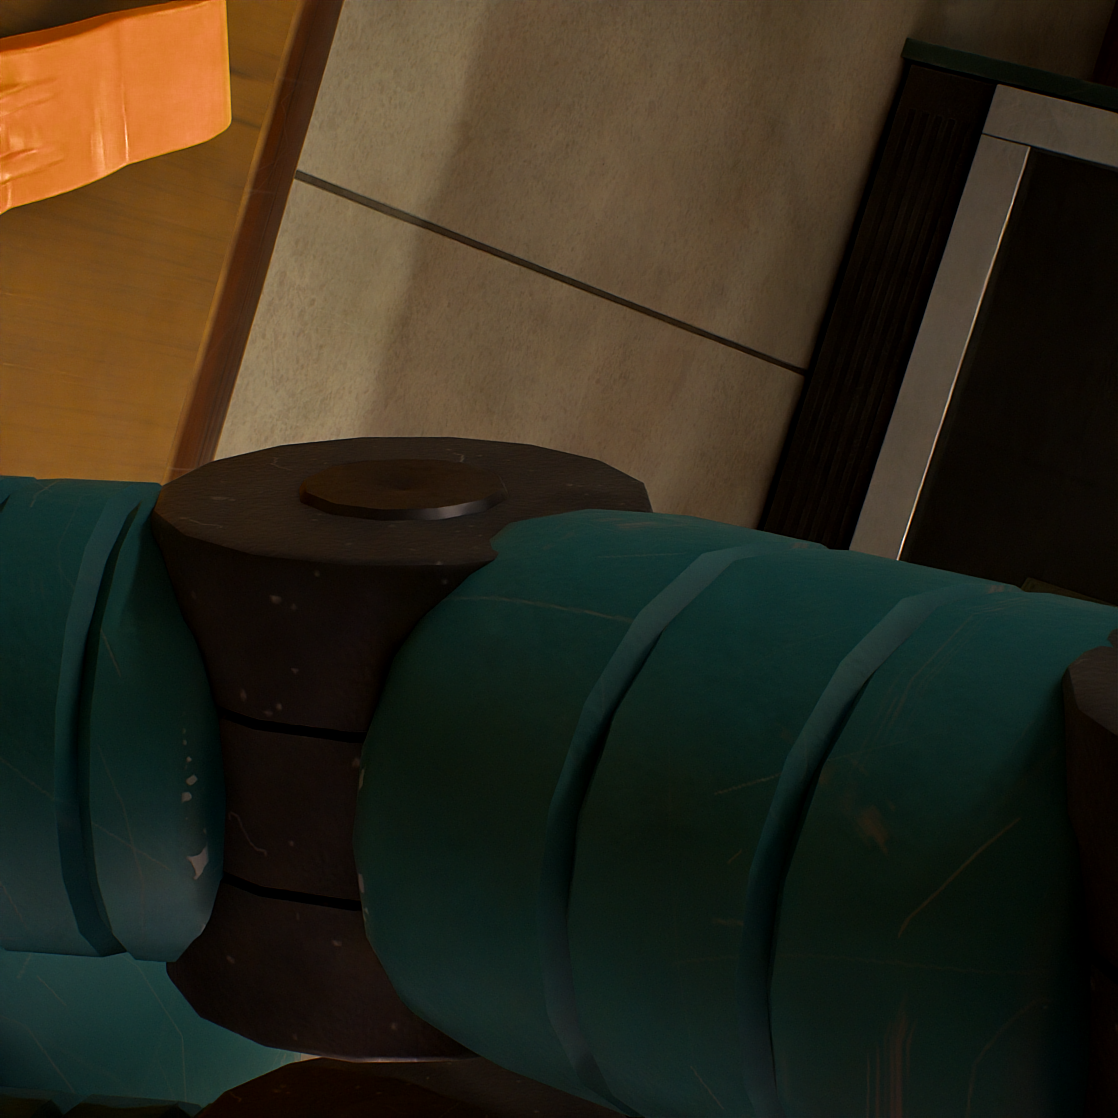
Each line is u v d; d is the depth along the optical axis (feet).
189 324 1.199
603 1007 0.412
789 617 0.411
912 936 0.374
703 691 0.406
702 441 8.090
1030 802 0.371
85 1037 0.594
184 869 0.462
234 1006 0.471
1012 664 0.389
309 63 1.217
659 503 7.956
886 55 8.420
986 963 0.368
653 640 0.420
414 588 0.441
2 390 1.101
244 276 1.223
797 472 8.554
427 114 6.213
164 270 1.171
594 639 0.421
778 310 8.288
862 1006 0.380
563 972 0.419
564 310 7.080
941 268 8.339
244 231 1.213
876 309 8.484
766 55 7.674
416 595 0.441
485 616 0.433
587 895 0.408
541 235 6.851
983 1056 0.369
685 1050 0.404
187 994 0.483
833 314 8.546
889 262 8.477
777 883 0.391
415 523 0.461
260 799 0.456
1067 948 0.365
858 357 8.503
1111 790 0.357
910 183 8.472
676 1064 0.407
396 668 0.438
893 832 0.380
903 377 8.440
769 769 0.393
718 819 0.396
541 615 0.429
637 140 7.149
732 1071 0.400
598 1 6.745
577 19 6.681
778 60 7.753
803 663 0.401
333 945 0.458
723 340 8.020
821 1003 0.384
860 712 0.392
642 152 7.194
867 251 8.509
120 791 0.457
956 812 0.375
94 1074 0.592
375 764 0.435
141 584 0.464
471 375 6.755
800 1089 0.392
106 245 1.131
